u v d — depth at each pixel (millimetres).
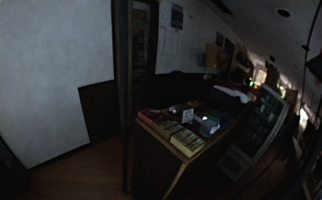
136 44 2231
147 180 856
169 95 2071
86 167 1608
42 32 673
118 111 1838
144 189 969
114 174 1532
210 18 1183
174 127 557
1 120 941
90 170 1575
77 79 1173
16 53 664
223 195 1243
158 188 758
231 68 2690
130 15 909
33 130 1241
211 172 1492
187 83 2106
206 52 1763
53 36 756
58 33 759
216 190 1302
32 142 1317
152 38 1273
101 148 1845
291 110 1315
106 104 1566
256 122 918
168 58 1539
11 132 1085
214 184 1363
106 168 1595
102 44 1040
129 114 1939
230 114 725
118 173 1541
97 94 1407
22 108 1024
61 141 1555
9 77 763
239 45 2081
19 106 992
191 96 2455
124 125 718
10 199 1224
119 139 1975
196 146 469
